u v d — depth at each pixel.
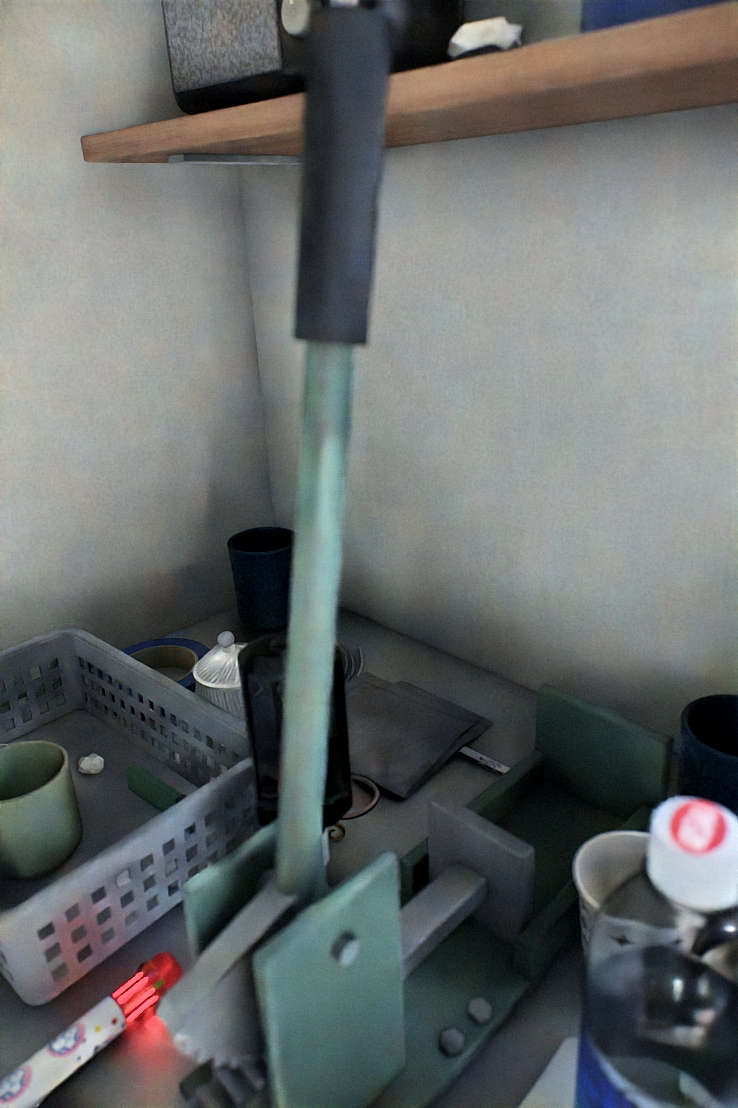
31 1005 0.481
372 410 0.807
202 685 0.677
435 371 0.732
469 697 0.756
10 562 0.770
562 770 0.614
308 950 0.338
